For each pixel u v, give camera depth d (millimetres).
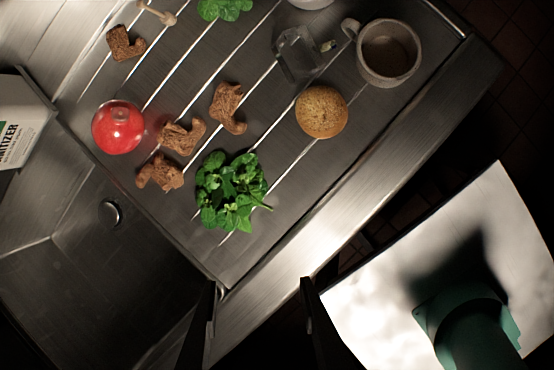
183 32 590
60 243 1046
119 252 1003
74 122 655
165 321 1007
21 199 778
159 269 984
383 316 569
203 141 610
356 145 564
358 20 535
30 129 593
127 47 592
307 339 1575
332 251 581
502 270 520
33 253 952
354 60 546
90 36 610
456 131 1335
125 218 982
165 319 1006
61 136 754
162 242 970
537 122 1252
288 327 1583
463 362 399
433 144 527
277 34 562
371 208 559
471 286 502
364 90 550
